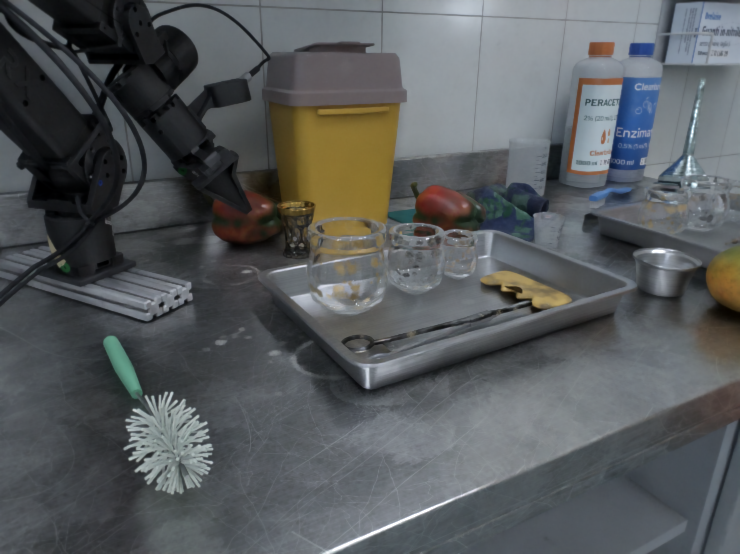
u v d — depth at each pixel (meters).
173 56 0.657
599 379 0.447
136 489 0.332
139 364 0.464
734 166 1.487
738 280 0.536
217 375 0.449
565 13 1.063
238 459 0.357
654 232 0.714
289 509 0.318
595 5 1.091
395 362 0.411
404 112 0.968
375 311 0.559
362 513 0.315
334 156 0.748
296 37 0.841
